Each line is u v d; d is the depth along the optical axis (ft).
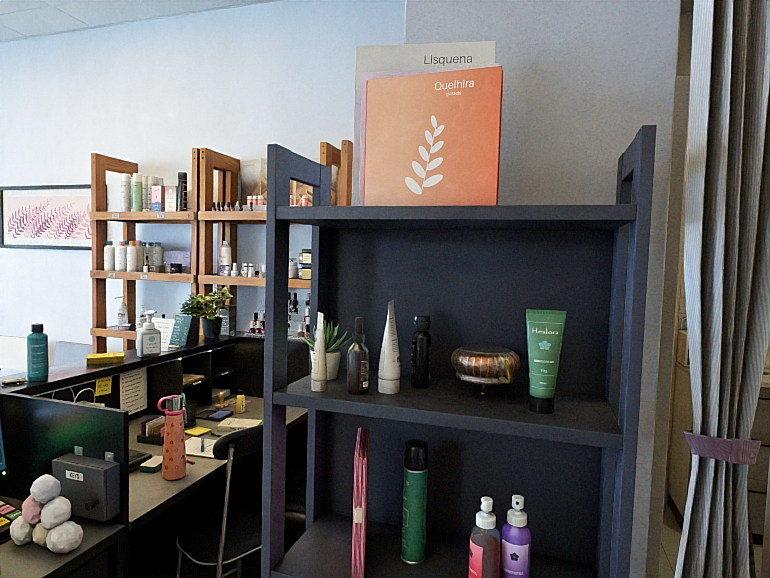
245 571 7.549
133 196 9.620
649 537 4.186
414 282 3.322
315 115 9.484
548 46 3.018
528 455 3.147
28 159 11.818
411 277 3.327
